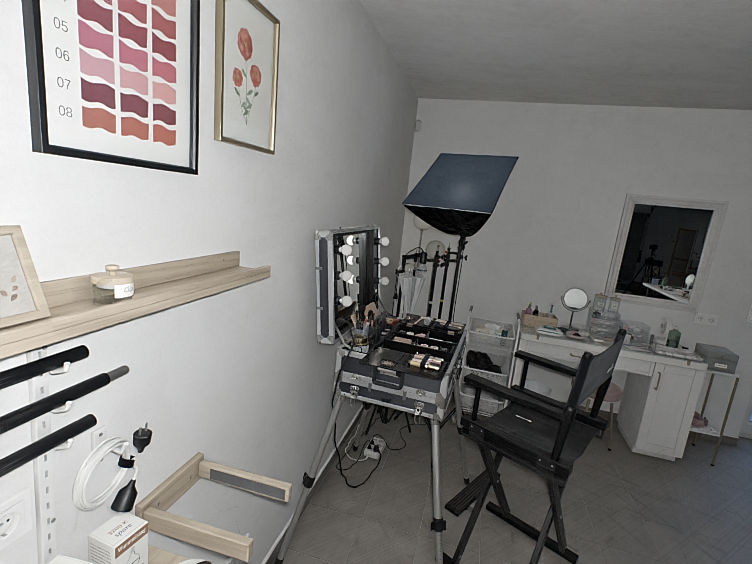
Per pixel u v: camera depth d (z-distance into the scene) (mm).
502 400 3195
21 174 646
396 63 2662
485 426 1742
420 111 3525
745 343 3220
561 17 1861
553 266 3469
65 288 727
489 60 2470
